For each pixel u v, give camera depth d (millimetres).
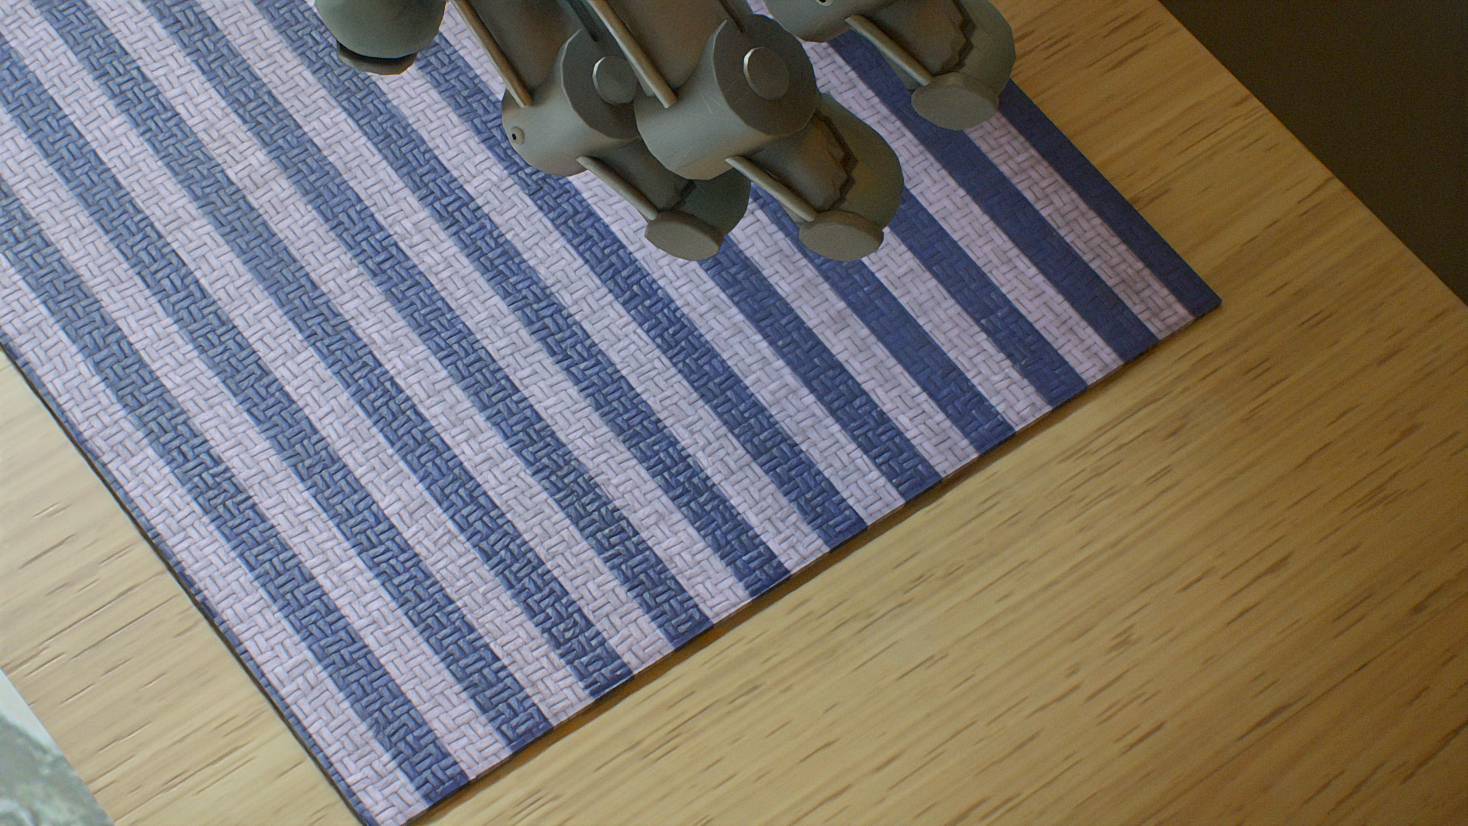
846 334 662
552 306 661
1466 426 662
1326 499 652
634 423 649
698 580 633
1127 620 636
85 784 605
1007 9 706
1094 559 642
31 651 620
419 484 639
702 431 649
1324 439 659
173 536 631
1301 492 653
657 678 624
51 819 601
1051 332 665
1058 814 616
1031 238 676
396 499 637
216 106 680
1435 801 622
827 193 487
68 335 651
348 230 667
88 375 647
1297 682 632
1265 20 806
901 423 652
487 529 635
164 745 612
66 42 685
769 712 622
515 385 651
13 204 665
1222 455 656
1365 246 682
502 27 502
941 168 683
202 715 615
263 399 646
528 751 615
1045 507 647
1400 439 660
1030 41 703
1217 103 697
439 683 619
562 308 661
